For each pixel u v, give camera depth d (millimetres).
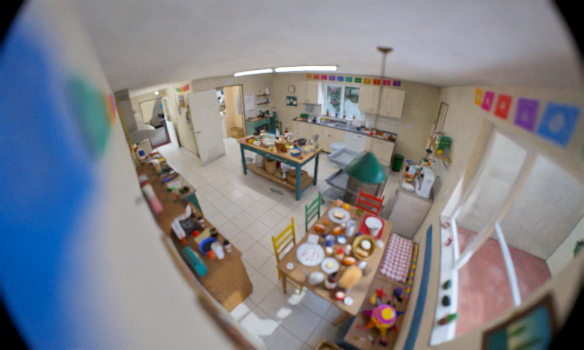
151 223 568
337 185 2780
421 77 1816
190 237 1467
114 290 68
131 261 136
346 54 1137
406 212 2123
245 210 3105
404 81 3364
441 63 709
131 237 191
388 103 3623
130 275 111
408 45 572
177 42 533
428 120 3360
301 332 1367
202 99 4003
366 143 4200
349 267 1351
